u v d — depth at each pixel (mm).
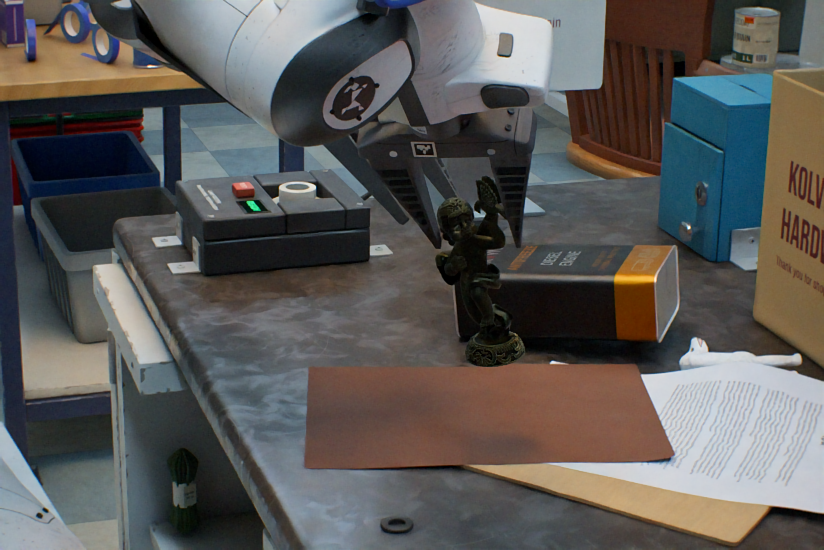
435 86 1134
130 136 4142
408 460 1367
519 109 1222
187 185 1868
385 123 1230
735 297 1748
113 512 3111
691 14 3318
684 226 1856
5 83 2927
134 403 2006
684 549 1240
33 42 3060
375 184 1327
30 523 769
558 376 1533
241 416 1447
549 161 5408
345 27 1041
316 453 1381
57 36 3305
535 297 1580
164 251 1849
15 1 3179
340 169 5272
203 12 1075
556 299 1574
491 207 1324
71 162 4154
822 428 1429
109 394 3221
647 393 1494
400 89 1082
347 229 1812
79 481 3226
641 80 3470
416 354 1587
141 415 2014
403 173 1269
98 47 3096
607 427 1426
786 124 1594
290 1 1045
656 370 1561
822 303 1561
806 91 1554
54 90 2955
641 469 1354
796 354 1523
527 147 1212
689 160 1874
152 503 2055
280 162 3202
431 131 1199
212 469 2067
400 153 1232
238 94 1068
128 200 3717
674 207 1919
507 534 1259
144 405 2011
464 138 1208
